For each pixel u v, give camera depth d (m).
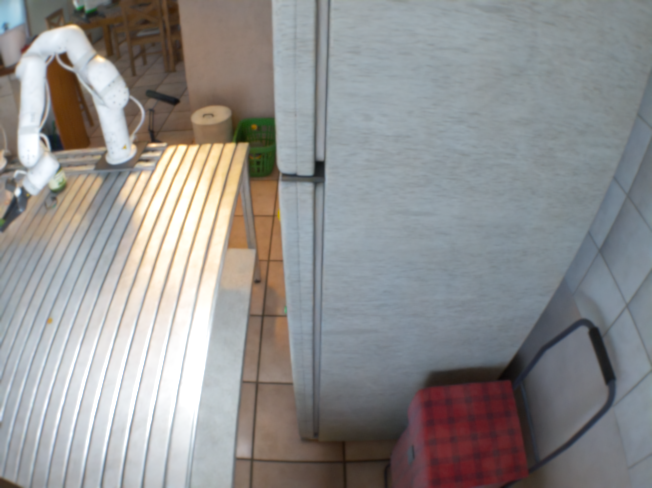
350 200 0.648
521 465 0.769
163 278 1.034
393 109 0.542
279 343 1.742
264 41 2.338
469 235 0.702
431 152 0.589
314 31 0.469
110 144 1.338
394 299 0.815
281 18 0.454
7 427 0.655
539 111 0.535
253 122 2.685
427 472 0.789
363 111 0.545
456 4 0.437
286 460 1.361
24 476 0.578
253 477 1.300
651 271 0.565
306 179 0.622
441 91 0.522
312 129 0.564
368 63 0.497
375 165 0.604
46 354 0.826
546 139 0.567
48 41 0.930
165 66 3.976
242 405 1.519
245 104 2.631
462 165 0.604
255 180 2.581
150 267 1.059
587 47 0.456
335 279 0.771
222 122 2.425
